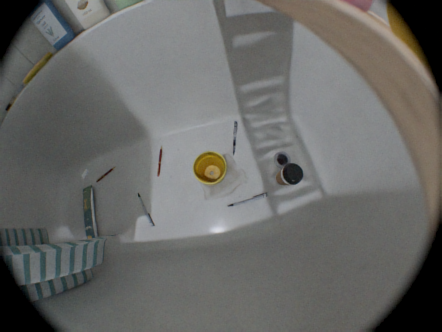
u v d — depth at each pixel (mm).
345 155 329
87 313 99
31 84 163
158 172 465
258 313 119
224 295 175
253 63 336
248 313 124
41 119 264
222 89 415
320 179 399
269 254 273
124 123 442
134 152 518
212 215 410
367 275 87
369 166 251
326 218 301
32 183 335
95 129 418
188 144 506
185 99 423
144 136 522
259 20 221
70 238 394
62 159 458
